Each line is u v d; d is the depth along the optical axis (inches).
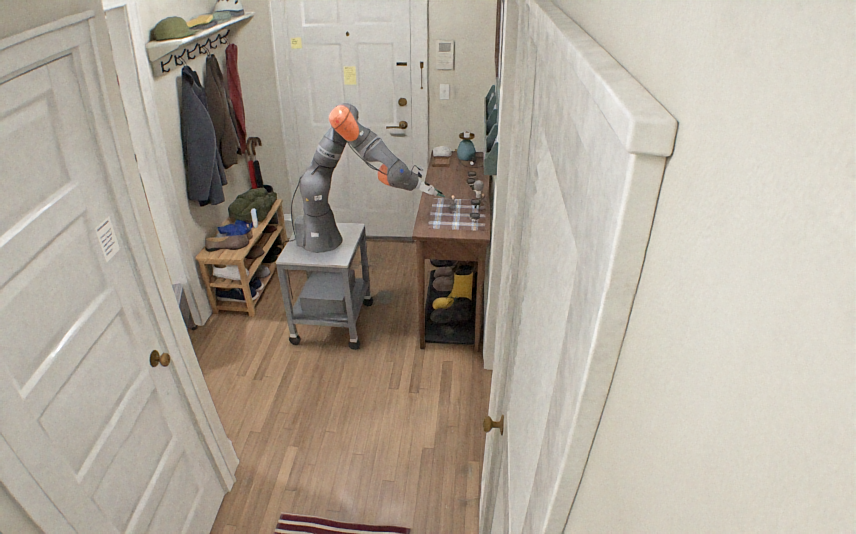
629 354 14.65
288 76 141.43
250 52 137.90
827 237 5.93
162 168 109.82
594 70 15.19
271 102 145.96
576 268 23.18
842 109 5.51
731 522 7.76
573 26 22.48
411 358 124.80
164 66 105.63
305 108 146.51
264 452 101.17
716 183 9.40
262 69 140.56
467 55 135.40
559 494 19.85
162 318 70.58
